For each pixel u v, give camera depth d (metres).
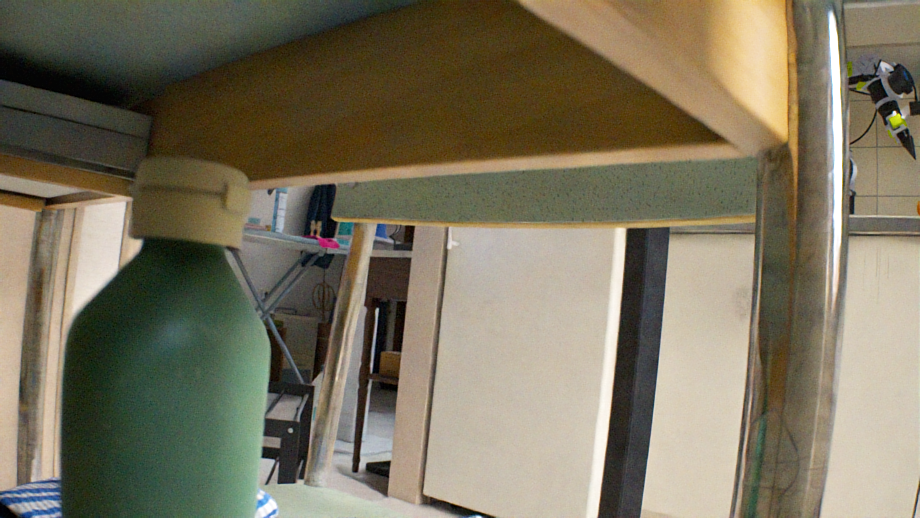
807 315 0.203
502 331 2.144
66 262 1.482
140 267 0.195
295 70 0.385
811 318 0.203
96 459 0.172
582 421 1.929
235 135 0.417
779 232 0.211
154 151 0.491
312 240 3.618
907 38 1.710
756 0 0.193
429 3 0.322
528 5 0.140
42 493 0.317
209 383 0.194
